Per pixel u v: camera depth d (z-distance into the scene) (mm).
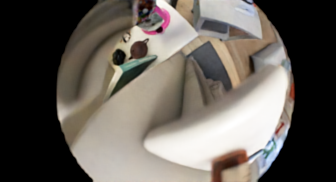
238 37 460
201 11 251
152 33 296
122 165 51
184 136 58
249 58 862
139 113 112
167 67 310
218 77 1130
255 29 205
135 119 101
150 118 124
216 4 205
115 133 68
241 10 167
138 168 62
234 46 848
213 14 247
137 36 316
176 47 331
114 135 66
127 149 68
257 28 193
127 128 84
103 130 58
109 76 374
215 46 924
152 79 186
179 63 548
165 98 190
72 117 118
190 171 114
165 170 84
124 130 80
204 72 1131
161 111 155
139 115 110
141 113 115
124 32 53
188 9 702
